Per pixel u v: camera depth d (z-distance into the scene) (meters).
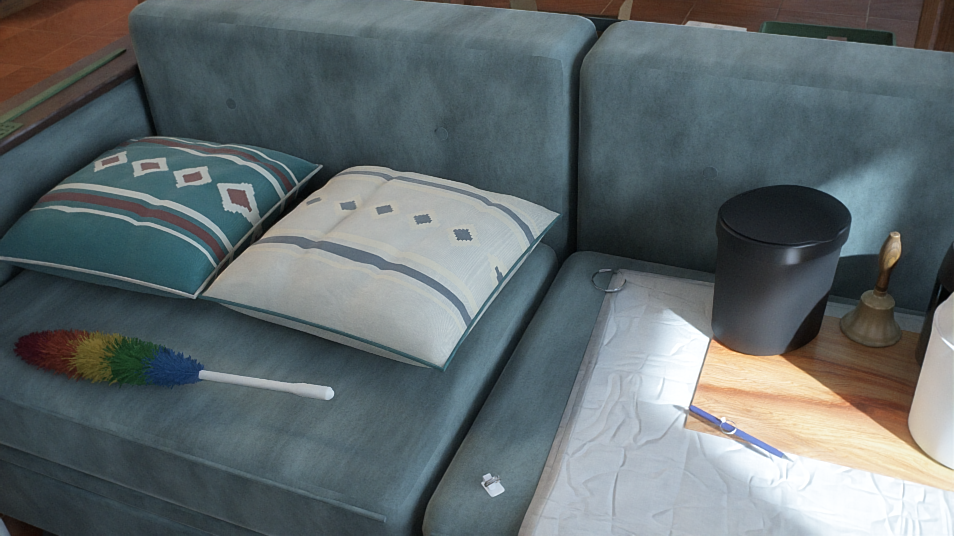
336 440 1.143
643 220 1.431
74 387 1.250
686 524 0.997
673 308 1.324
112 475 1.267
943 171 1.203
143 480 1.239
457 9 1.507
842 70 1.233
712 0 3.630
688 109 1.296
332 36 1.474
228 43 1.553
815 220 1.152
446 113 1.461
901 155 1.213
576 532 0.984
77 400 1.235
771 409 1.140
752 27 3.369
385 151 1.554
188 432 1.173
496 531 1.022
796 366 1.203
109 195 1.390
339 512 1.093
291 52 1.512
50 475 1.370
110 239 1.345
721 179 1.338
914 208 1.247
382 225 1.276
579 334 1.291
